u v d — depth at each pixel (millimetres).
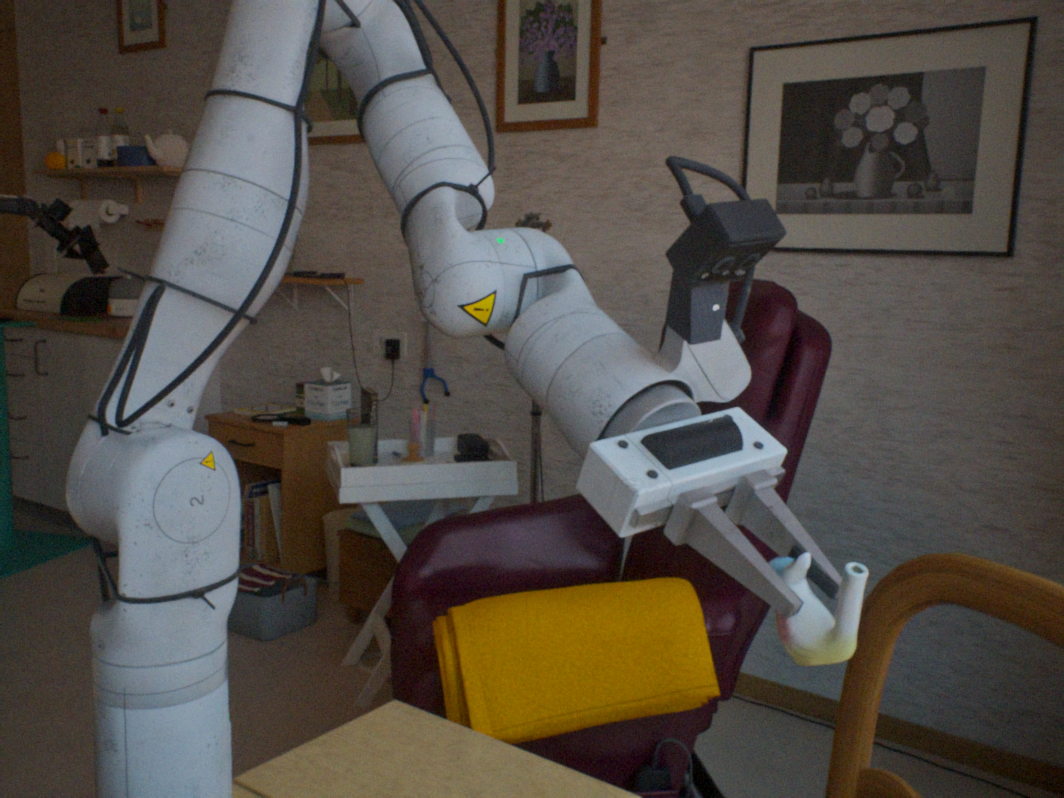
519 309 679
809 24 2518
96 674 728
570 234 3001
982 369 2363
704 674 1592
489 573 2281
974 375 2375
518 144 3079
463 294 655
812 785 2356
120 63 4239
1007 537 2370
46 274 4440
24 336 4146
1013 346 2319
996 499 2375
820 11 2499
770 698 2758
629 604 1647
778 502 553
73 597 3444
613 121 2875
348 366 3626
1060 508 2298
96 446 724
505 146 3109
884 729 2579
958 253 2348
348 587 3215
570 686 1602
